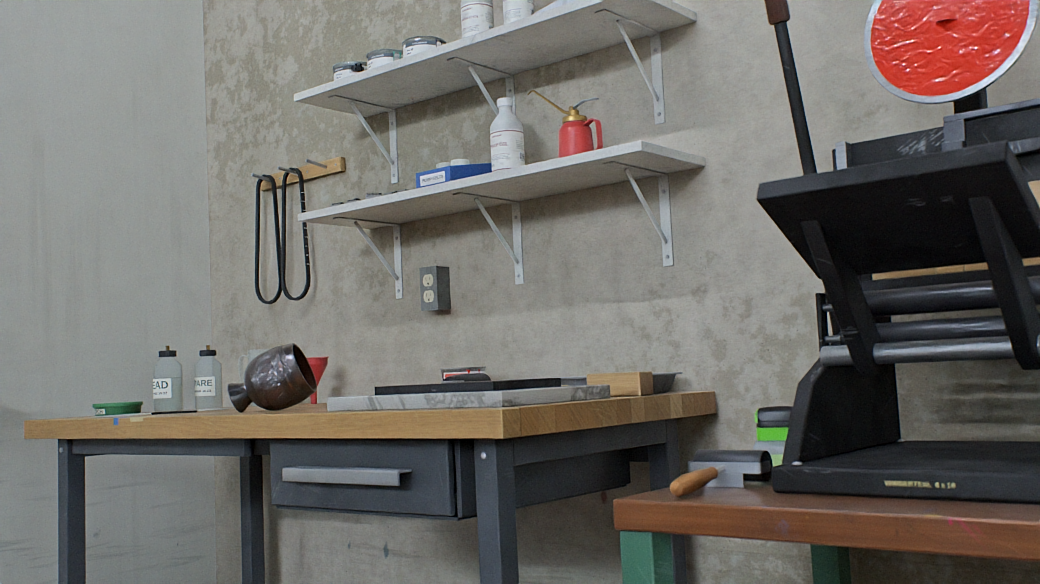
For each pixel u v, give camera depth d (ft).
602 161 6.477
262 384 6.823
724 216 6.711
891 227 4.125
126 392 9.576
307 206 9.432
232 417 6.377
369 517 8.769
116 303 9.577
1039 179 4.566
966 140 4.756
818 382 4.680
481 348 8.021
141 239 9.830
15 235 8.925
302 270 9.449
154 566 9.644
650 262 7.060
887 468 4.113
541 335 7.646
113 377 9.491
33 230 9.048
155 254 9.929
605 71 7.353
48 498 8.945
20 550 8.731
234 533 9.969
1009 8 4.649
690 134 6.893
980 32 4.712
